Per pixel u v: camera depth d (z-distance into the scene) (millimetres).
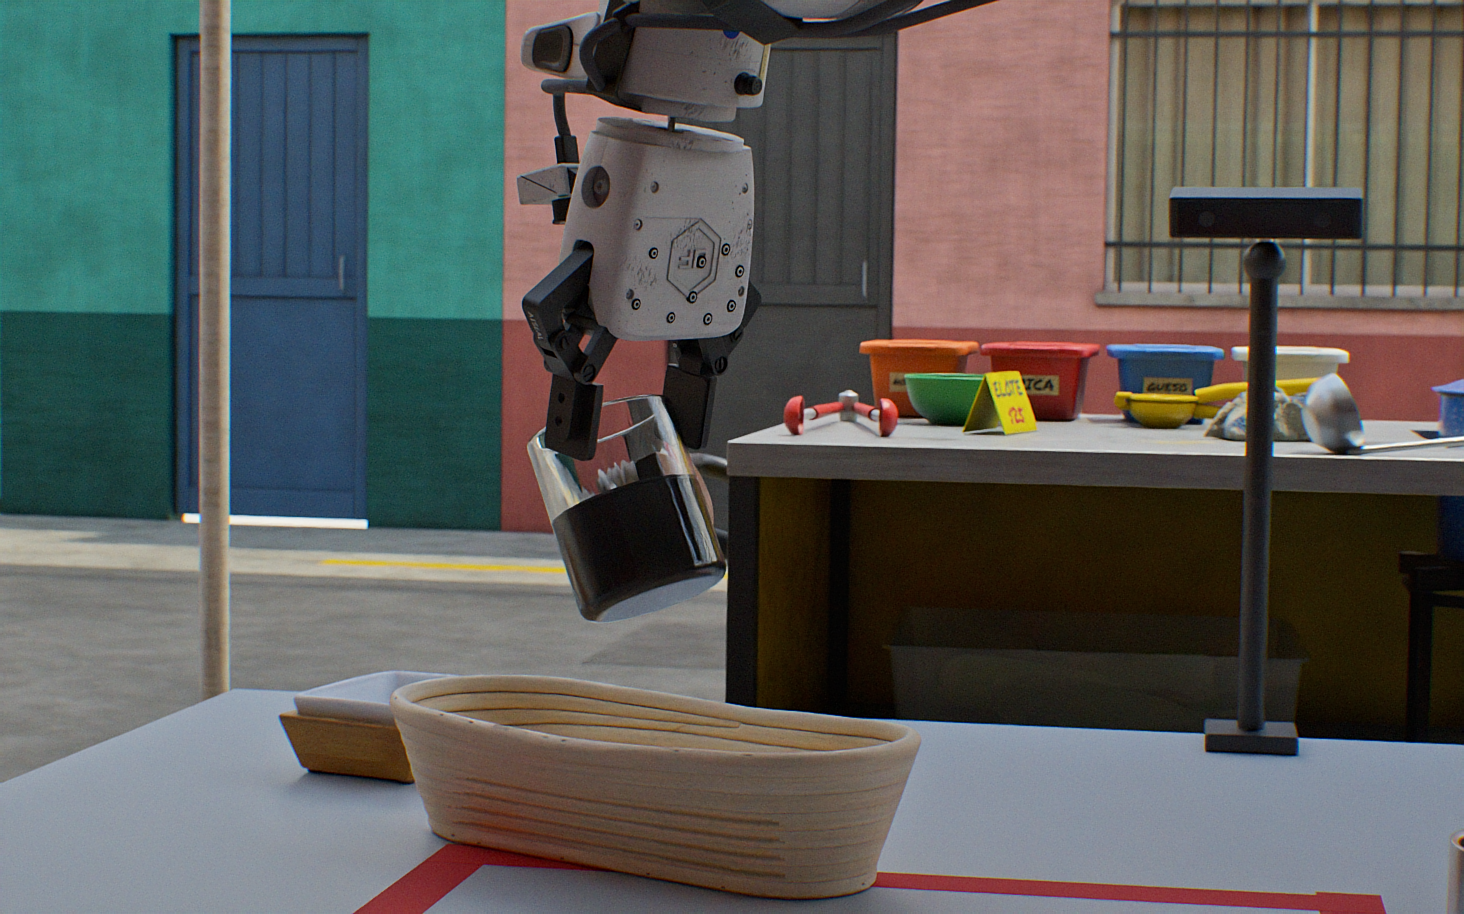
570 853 1283
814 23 1174
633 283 1228
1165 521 2740
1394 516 2696
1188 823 1407
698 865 1235
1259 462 1634
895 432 2354
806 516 2606
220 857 1287
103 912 1169
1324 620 2715
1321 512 2709
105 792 1446
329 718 1496
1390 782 1534
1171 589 2743
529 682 1417
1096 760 1596
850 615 2809
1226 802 1468
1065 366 2594
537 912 1185
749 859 1214
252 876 1247
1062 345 2610
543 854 1294
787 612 2495
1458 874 930
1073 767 1571
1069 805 1453
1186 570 2739
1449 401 2370
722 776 1199
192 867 1264
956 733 1688
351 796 1448
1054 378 2598
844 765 1194
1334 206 1605
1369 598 2705
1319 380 2118
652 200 1224
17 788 1452
